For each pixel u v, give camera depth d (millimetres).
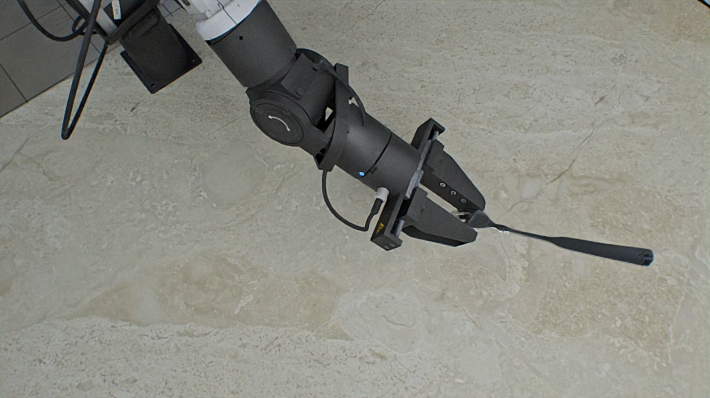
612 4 648
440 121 584
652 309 503
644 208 544
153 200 547
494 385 476
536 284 512
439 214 392
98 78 605
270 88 338
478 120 584
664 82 604
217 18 291
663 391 475
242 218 539
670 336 494
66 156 566
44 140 574
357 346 489
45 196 548
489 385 476
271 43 313
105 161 564
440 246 527
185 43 620
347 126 353
